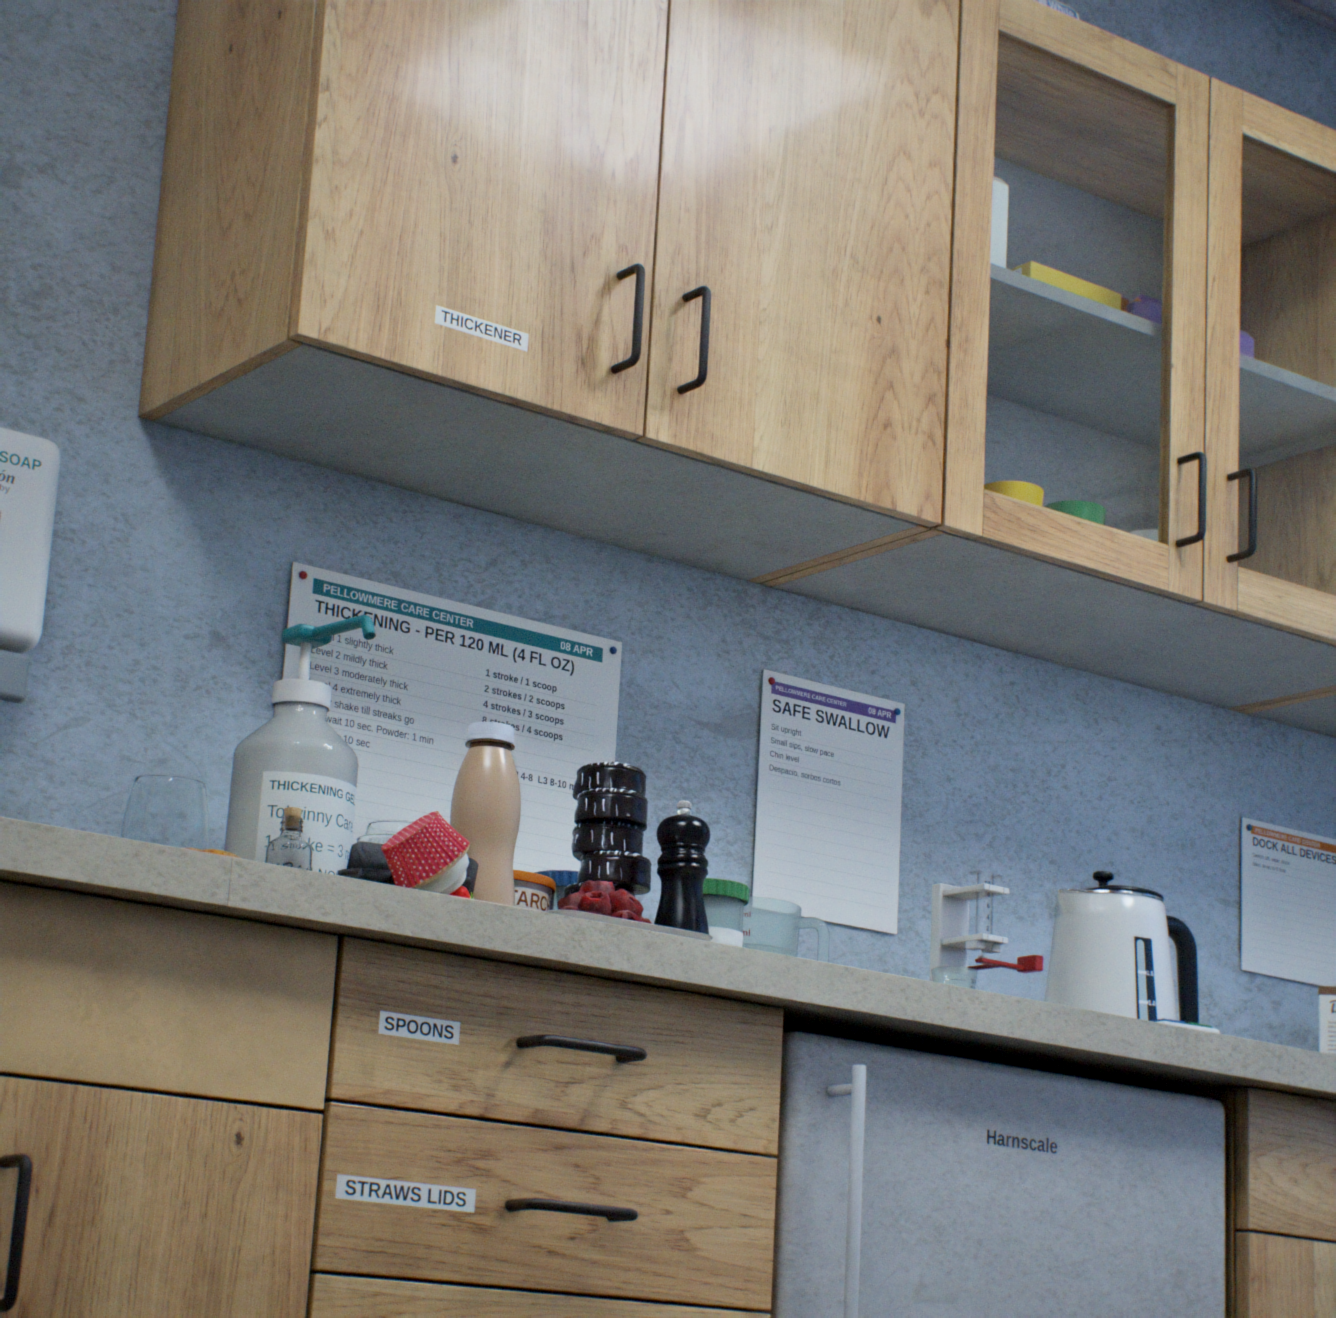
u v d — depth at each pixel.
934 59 3.299
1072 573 3.329
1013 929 3.589
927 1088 2.677
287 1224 2.259
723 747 3.367
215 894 2.230
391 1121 2.328
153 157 3.051
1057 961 3.310
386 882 2.441
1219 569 3.438
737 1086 2.538
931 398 3.208
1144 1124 2.832
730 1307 2.508
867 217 3.196
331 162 2.790
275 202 2.822
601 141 2.992
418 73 2.869
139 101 3.053
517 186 2.918
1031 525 3.267
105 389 2.972
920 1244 2.640
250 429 3.002
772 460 3.056
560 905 2.675
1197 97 3.556
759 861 3.366
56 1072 2.168
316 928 2.313
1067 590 3.395
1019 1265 2.706
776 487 3.089
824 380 3.119
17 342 2.923
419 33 2.878
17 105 2.968
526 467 3.070
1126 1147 2.812
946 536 3.221
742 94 3.117
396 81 2.851
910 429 3.181
